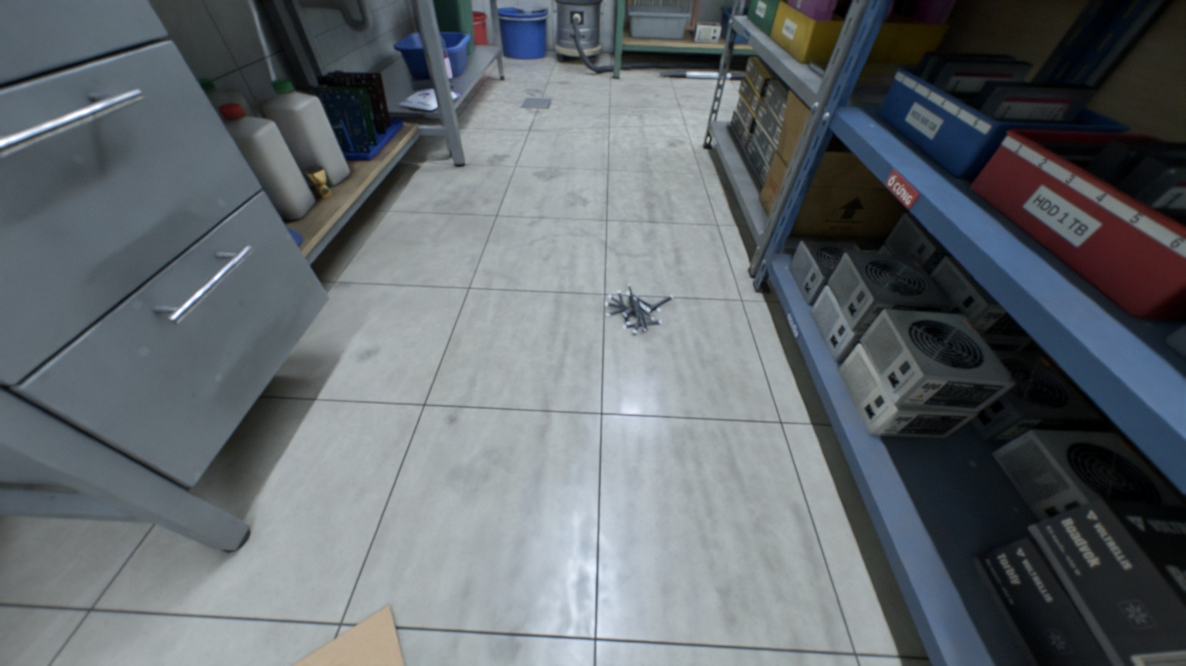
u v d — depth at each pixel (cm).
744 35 139.8
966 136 61.3
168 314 55.0
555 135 196.9
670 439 85.5
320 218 110.4
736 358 101.4
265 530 71.6
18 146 37.2
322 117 114.3
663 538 72.1
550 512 74.8
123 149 48.9
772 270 109.2
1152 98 68.7
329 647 60.5
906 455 71.7
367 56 195.1
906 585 58.9
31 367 41.8
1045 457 65.3
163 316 54.3
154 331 53.3
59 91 43.0
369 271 122.1
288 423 86.3
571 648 61.2
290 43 141.0
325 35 165.6
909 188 61.6
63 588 65.1
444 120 157.6
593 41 277.7
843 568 69.4
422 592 65.7
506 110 219.2
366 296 114.4
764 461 82.6
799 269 102.8
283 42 140.9
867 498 68.0
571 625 63.1
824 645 62.0
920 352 65.8
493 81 254.3
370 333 104.7
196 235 58.3
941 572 59.0
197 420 59.7
